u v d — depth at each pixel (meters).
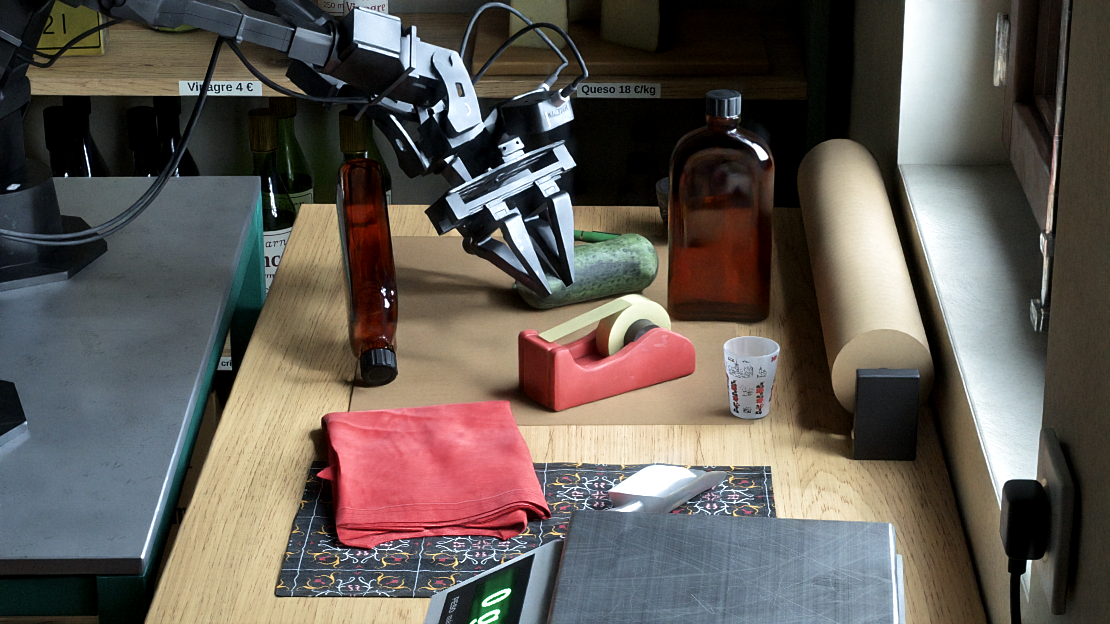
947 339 2.066
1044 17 2.306
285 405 2.154
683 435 2.094
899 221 2.459
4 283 2.412
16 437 2.103
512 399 2.163
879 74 2.701
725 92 2.259
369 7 3.071
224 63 3.121
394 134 2.297
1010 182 2.412
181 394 2.185
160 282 2.434
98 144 3.424
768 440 2.084
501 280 2.425
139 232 2.565
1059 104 1.968
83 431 2.114
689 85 3.041
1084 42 1.450
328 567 1.874
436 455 2.026
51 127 3.141
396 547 1.904
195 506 1.975
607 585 1.627
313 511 1.962
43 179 2.466
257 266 2.728
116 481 2.024
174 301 2.388
